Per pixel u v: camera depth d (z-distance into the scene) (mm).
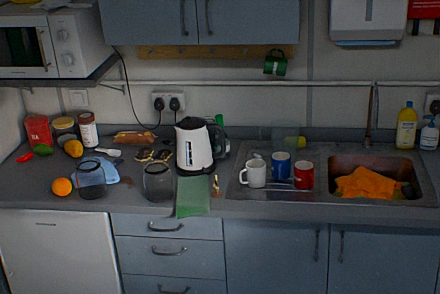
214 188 2053
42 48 2039
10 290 2484
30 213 2197
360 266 2057
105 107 2572
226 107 2471
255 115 2467
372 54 2248
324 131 2429
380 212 1923
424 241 1958
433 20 2145
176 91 2453
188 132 2146
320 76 2329
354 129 2402
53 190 2114
